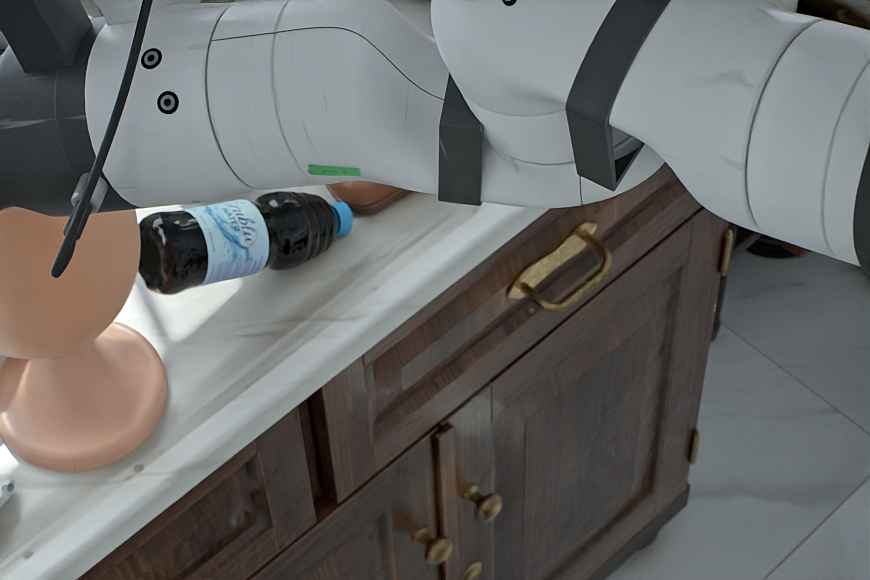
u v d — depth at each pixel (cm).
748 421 224.9
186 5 63.0
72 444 118.8
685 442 193.7
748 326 233.3
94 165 60.4
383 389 137.7
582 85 52.5
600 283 152.4
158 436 120.6
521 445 162.6
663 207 152.3
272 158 60.9
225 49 60.2
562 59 52.8
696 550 215.1
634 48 51.8
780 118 49.7
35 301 102.9
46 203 66.0
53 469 119.7
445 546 155.7
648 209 151.6
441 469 151.1
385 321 125.7
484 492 162.6
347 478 141.4
